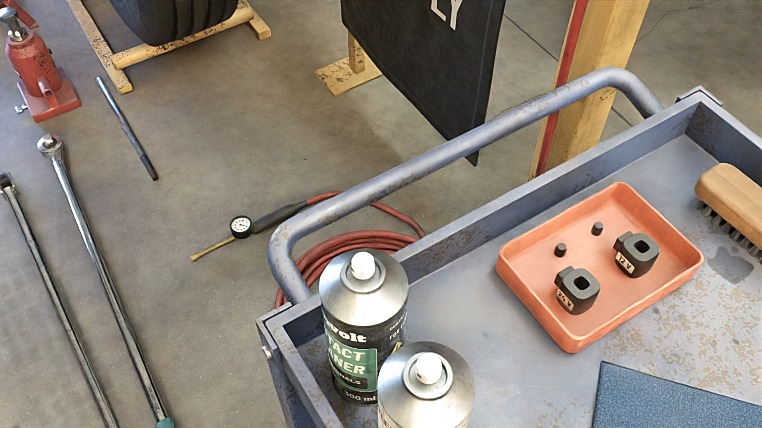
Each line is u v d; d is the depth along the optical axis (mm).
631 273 702
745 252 732
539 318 674
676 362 660
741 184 729
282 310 632
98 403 1445
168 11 1693
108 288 1597
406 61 1648
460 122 1558
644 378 648
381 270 513
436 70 1550
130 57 2021
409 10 1533
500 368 656
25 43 1839
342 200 703
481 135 756
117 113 1948
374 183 716
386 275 513
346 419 628
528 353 665
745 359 661
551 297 697
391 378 474
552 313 651
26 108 1960
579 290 664
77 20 2181
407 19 1559
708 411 629
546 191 732
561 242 736
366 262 498
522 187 714
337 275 516
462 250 720
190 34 1914
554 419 627
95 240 1684
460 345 670
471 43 1383
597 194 734
